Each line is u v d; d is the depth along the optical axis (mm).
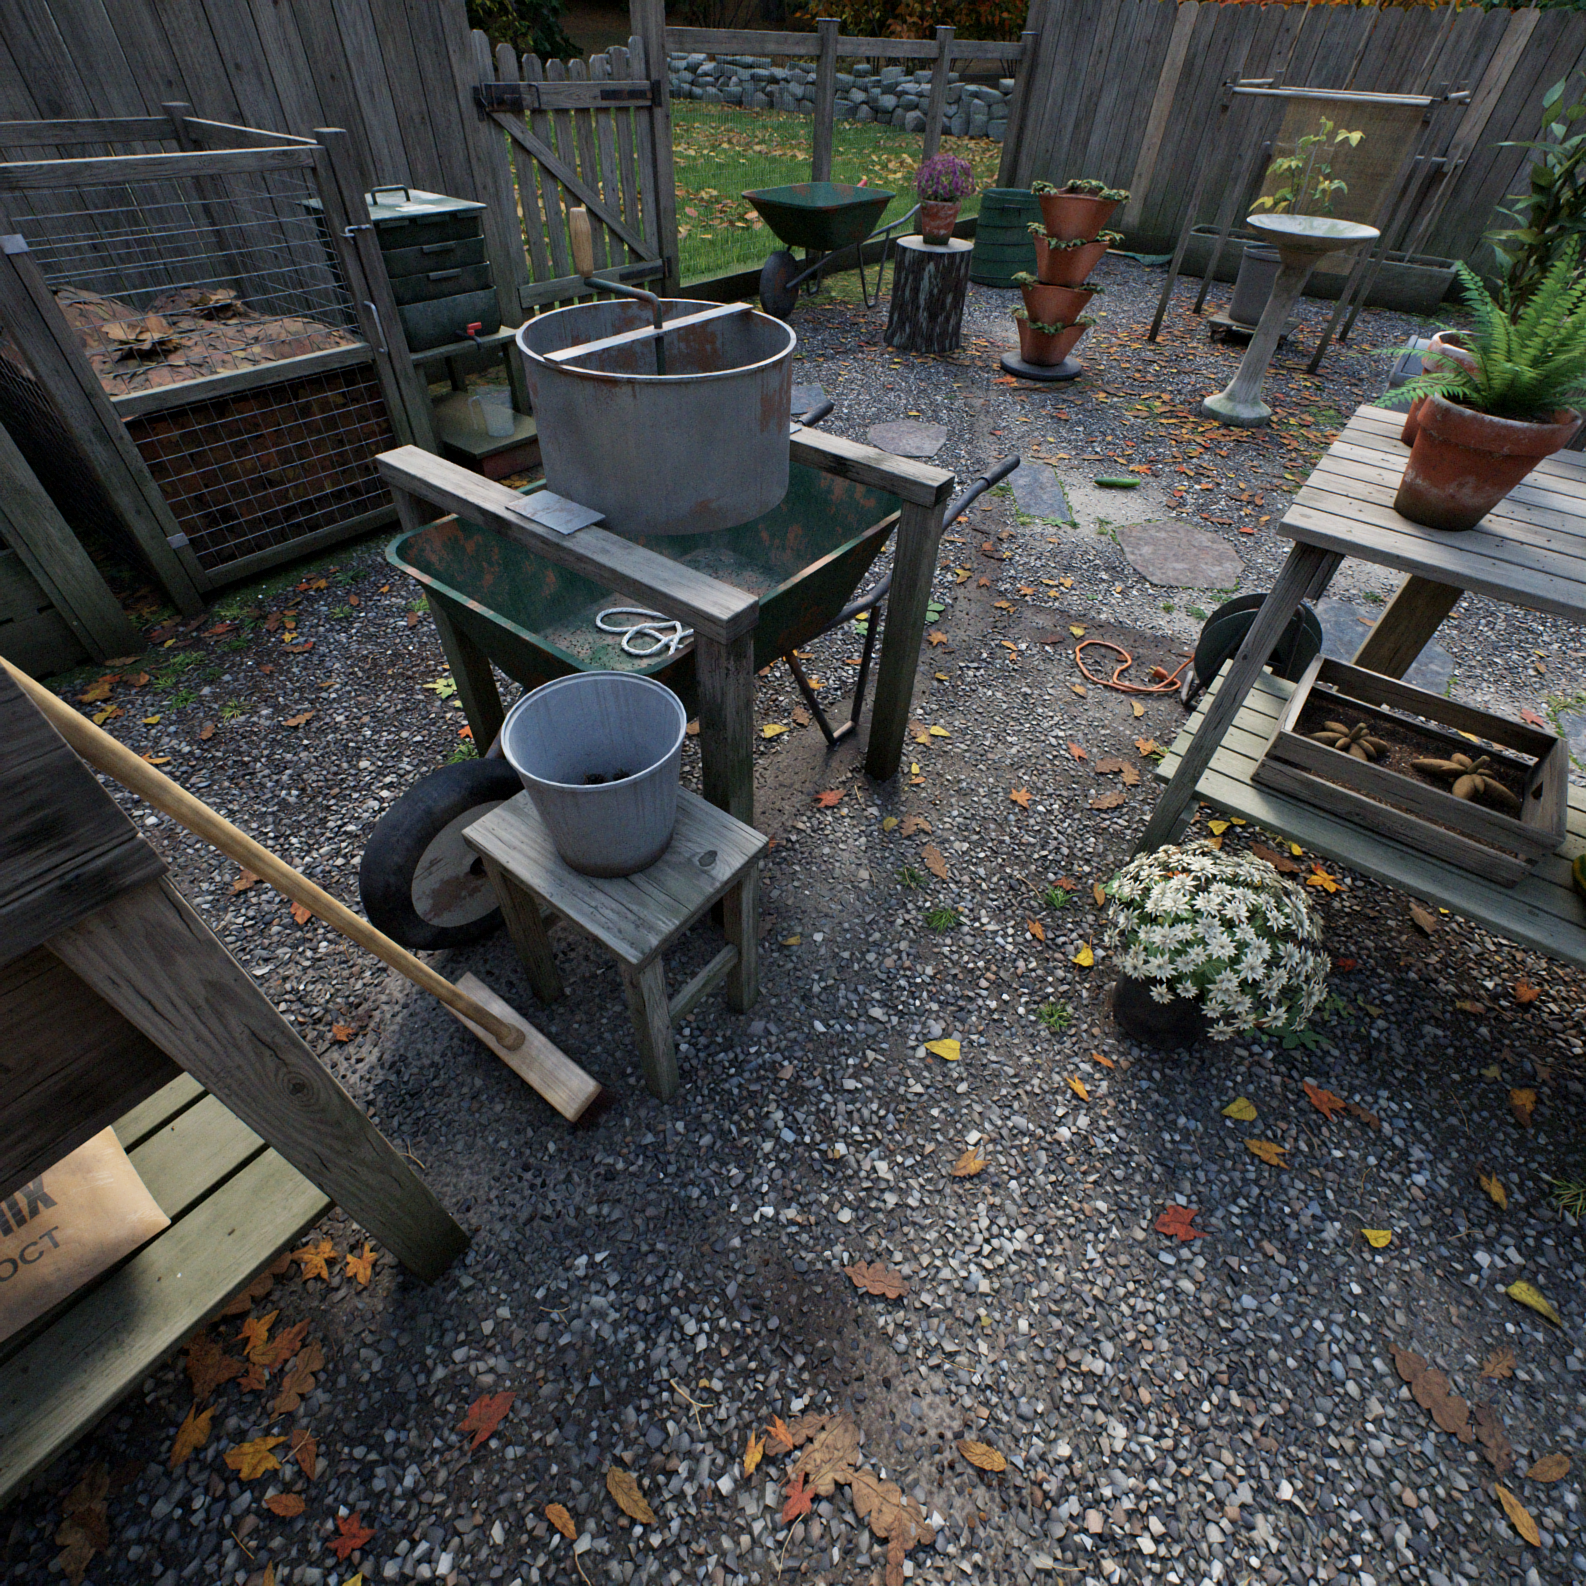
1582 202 953
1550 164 969
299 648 2070
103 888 475
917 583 1430
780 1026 1345
